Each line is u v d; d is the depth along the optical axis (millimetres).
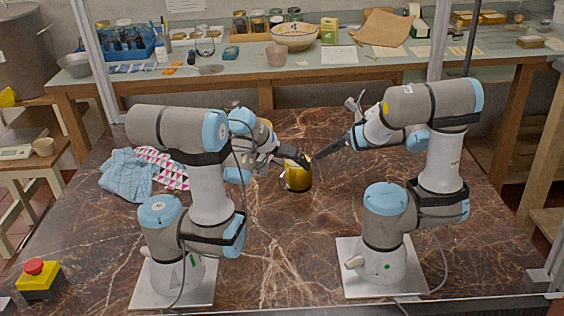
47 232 1141
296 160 1084
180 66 1690
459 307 886
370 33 1952
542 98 2479
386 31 1959
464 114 773
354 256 937
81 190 1296
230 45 1954
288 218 1143
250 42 1976
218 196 796
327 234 1084
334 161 1362
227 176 908
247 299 927
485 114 2522
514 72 1753
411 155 1369
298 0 2116
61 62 1716
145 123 726
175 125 713
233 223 832
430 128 815
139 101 2380
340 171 1314
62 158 2564
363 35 1935
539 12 2174
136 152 1445
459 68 1733
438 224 889
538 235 2084
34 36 1881
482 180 1241
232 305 915
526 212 1968
